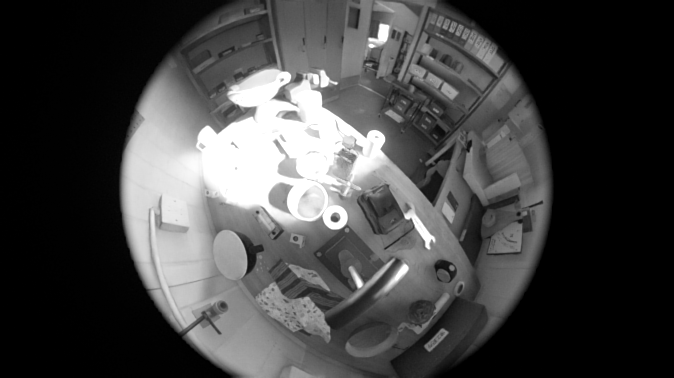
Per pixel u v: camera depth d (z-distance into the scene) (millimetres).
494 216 232
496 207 279
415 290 217
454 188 455
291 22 383
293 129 321
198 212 222
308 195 290
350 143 196
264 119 397
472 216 361
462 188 460
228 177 264
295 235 266
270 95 303
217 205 274
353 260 145
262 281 215
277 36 488
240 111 972
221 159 327
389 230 236
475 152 483
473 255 287
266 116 395
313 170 294
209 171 315
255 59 733
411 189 327
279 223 276
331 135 358
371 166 346
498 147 266
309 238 268
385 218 244
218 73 543
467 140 653
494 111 488
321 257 247
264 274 224
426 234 272
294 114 421
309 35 612
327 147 363
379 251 263
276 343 107
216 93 580
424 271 238
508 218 152
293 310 181
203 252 163
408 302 204
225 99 878
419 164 1400
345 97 1862
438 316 162
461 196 441
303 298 193
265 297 183
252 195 296
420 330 127
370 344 140
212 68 435
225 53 338
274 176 320
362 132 1523
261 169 326
